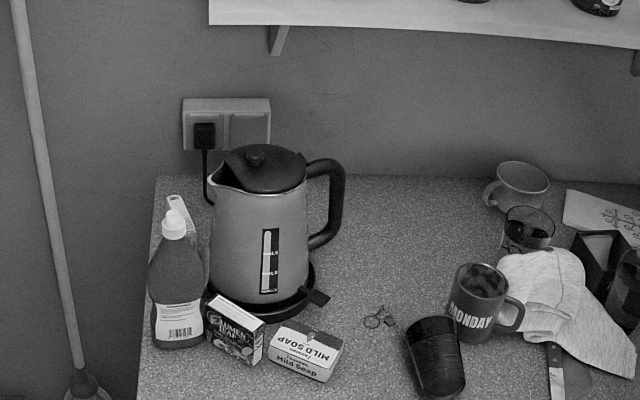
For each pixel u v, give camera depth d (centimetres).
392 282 110.2
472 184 128.9
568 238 117.0
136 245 146.5
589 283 104.2
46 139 129.3
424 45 113.3
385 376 96.7
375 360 98.9
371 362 98.7
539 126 122.4
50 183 128.3
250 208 93.7
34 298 158.1
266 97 122.0
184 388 96.6
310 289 106.5
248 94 121.7
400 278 110.8
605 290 103.2
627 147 123.8
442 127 124.2
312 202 125.6
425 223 120.6
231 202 94.9
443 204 124.5
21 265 151.3
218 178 97.5
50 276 153.3
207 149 121.1
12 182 136.3
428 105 121.2
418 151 128.1
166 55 117.1
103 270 151.6
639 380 93.5
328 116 124.0
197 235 119.9
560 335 97.1
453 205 124.2
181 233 88.5
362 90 120.0
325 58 116.2
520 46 111.7
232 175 102.8
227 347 99.8
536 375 95.4
